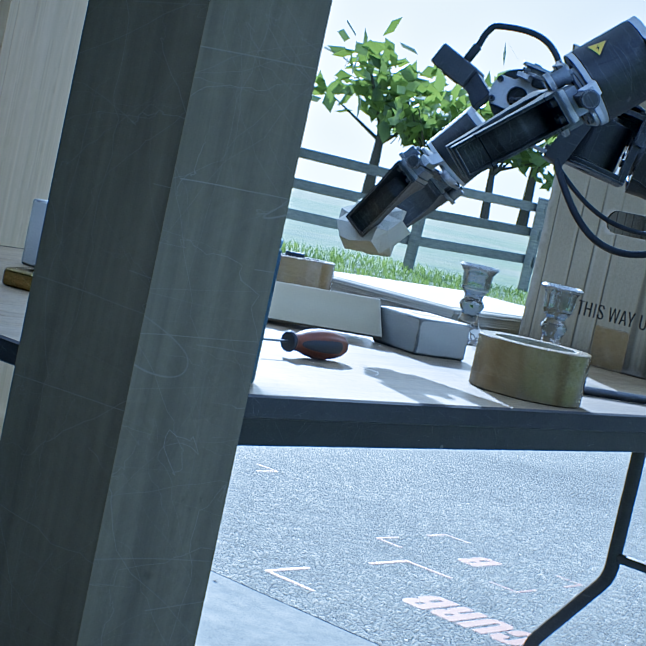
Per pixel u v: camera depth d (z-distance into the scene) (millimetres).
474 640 3486
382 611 3565
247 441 1201
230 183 838
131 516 837
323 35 866
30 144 2127
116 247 828
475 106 1571
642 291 1955
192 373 848
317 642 3213
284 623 3298
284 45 846
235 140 834
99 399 829
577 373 1443
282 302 1644
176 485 857
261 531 4096
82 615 826
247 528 4095
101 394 828
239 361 873
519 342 1441
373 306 1676
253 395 1100
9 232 2124
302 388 1190
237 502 4383
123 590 844
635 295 1960
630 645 3732
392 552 4180
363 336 1718
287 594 3536
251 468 4920
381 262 22126
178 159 807
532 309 2046
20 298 1376
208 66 808
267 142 852
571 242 2019
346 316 1657
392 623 3482
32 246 1689
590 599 2697
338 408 1170
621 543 2668
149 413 830
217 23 806
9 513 867
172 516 860
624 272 1971
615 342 1972
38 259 866
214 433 871
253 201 854
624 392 1621
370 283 2172
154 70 820
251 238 859
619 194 1982
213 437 871
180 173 810
